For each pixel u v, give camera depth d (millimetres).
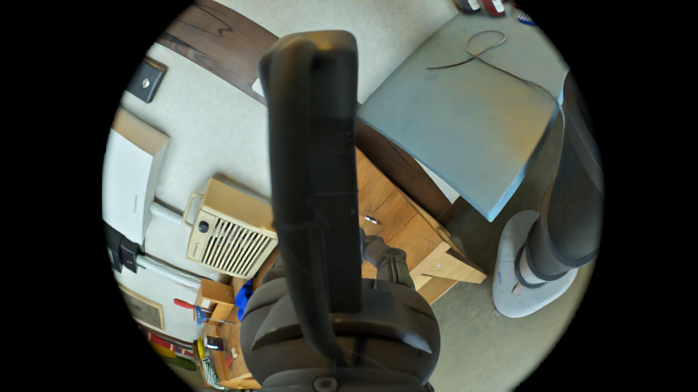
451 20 406
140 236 316
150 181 300
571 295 405
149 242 436
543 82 183
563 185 101
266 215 486
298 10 306
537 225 221
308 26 341
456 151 276
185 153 385
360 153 411
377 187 343
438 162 291
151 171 284
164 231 453
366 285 50
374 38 409
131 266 357
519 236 575
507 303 505
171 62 239
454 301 862
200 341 795
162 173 373
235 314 543
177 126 339
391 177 700
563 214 112
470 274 544
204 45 263
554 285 390
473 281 662
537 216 543
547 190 185
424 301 52
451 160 277
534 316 525
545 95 180
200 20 213
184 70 273
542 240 179
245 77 359
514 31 236
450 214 1020
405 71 444
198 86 316
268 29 311
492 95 256
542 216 182
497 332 626
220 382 490
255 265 485
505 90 239
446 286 759
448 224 1068
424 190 812
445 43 384
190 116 345
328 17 341
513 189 210
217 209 364
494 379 477
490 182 223
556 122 707
